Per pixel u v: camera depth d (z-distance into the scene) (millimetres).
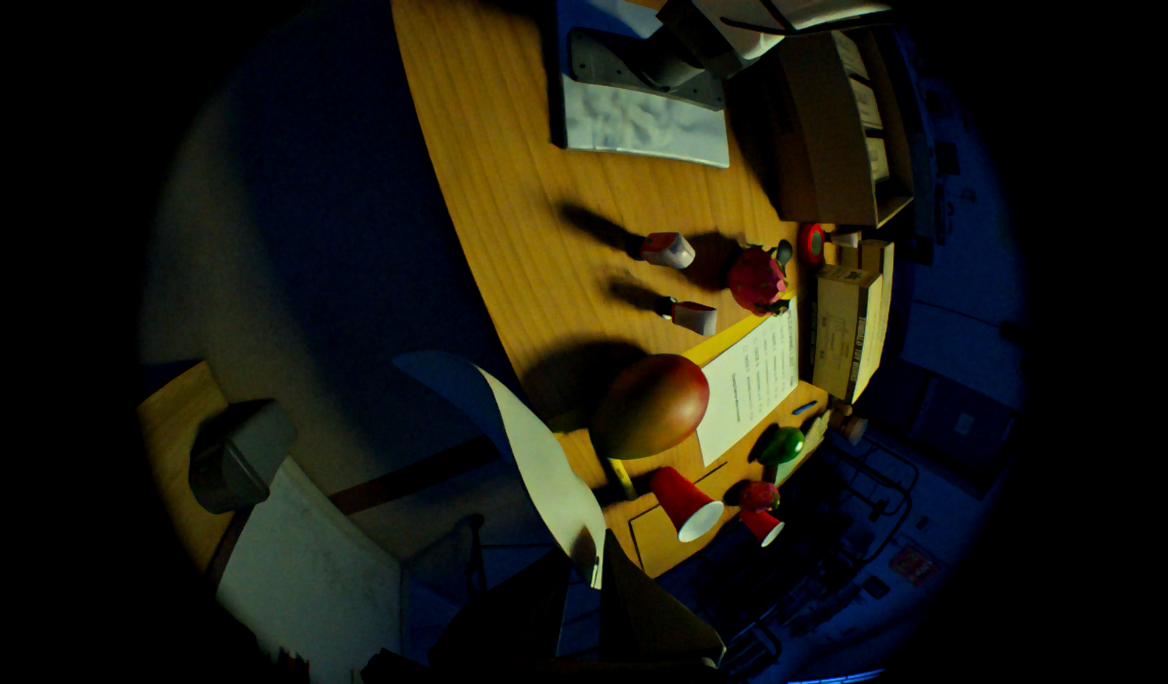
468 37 185
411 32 162
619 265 312
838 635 2349
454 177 231
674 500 370
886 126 287
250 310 692
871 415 2184
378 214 818
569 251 289
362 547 1022
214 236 538
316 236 748
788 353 480
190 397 480
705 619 4103
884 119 282
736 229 356
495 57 202
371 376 954
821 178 273
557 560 82
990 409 811
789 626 3892
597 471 388
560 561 81
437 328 1004
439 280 961
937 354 1234
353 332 890
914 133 582
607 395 289
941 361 1204
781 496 2741
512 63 210
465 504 1254
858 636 1856
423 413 1067
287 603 418
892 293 1313
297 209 688
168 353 486
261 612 288
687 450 446
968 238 766
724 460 501
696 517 383
